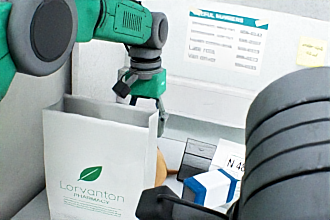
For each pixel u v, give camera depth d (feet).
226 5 2.692
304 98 0.395
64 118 1.673
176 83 2.903
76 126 1.678
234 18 2.708
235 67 2.849
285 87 0.426
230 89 2.789
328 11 1.719
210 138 3.151
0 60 0.896
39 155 2.303
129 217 1.788
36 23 0.942
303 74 0.419
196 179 1.769
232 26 2.736
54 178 1.797
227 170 2.212
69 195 1.813
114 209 1.788
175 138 3.267
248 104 2.760
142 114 1.851
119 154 1.665
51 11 0.990
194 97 2.890
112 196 1.756
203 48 2.881
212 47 2.853
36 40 0.962
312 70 0.417
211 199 1.760
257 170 0.399
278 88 0.436
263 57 2.744
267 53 2.721
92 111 1.916
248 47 2.754
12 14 0.888
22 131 2.061
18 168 2.079
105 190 1.755
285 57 2.682
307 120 0.373
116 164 1.683
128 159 1.666
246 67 2.818
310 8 1.749
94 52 2.549
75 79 2.410
